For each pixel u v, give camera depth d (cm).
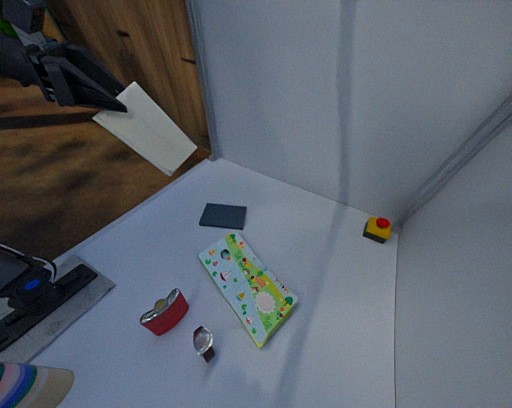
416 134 62.2
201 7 71.6
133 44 235.9
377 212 84.3
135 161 255.7
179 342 52.6
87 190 215.8
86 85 38.8
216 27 72.6
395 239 77.2
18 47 35.9
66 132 295.9
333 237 76.6
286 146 86.3
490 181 47.2
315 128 75.3
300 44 62.8
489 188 46.5
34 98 365.6
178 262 67.4
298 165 89.2
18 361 50.3
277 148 89.3
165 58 223.2
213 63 80.9
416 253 61.2
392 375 50.5
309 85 67.8
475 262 41.0
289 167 92.4
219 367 49.6
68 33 284.6
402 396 46.3
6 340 52.1
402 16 50.8
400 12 50.6
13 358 50.7
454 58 50.9
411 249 64.9
